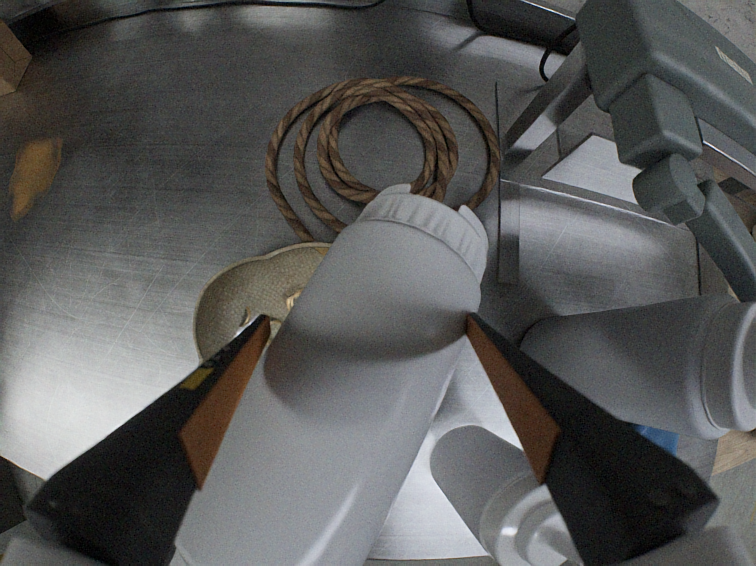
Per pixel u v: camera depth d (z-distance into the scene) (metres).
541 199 0.372
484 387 0.339
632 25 0.143
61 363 0.296
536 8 0.353
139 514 0.050
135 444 0.064
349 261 0.150
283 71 0.363
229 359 0.111
